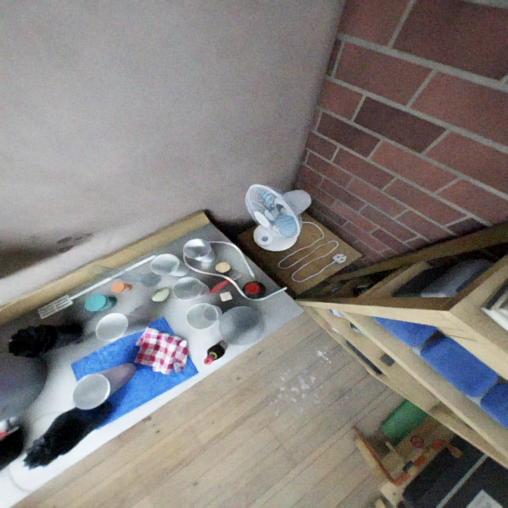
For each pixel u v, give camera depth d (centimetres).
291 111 49.4
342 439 108.7
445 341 47.7
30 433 48.4
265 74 37.6
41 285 55.9
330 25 36.1
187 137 40.3
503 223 40.4
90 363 54.4
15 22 19.5
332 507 97.7
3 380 44.9
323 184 73.8
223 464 106.0
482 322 22.7
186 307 60.6
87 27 22.0
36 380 50.8
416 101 36.8
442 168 41.6
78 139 30.7
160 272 57.4
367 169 55.2
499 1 24.2
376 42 34.9
